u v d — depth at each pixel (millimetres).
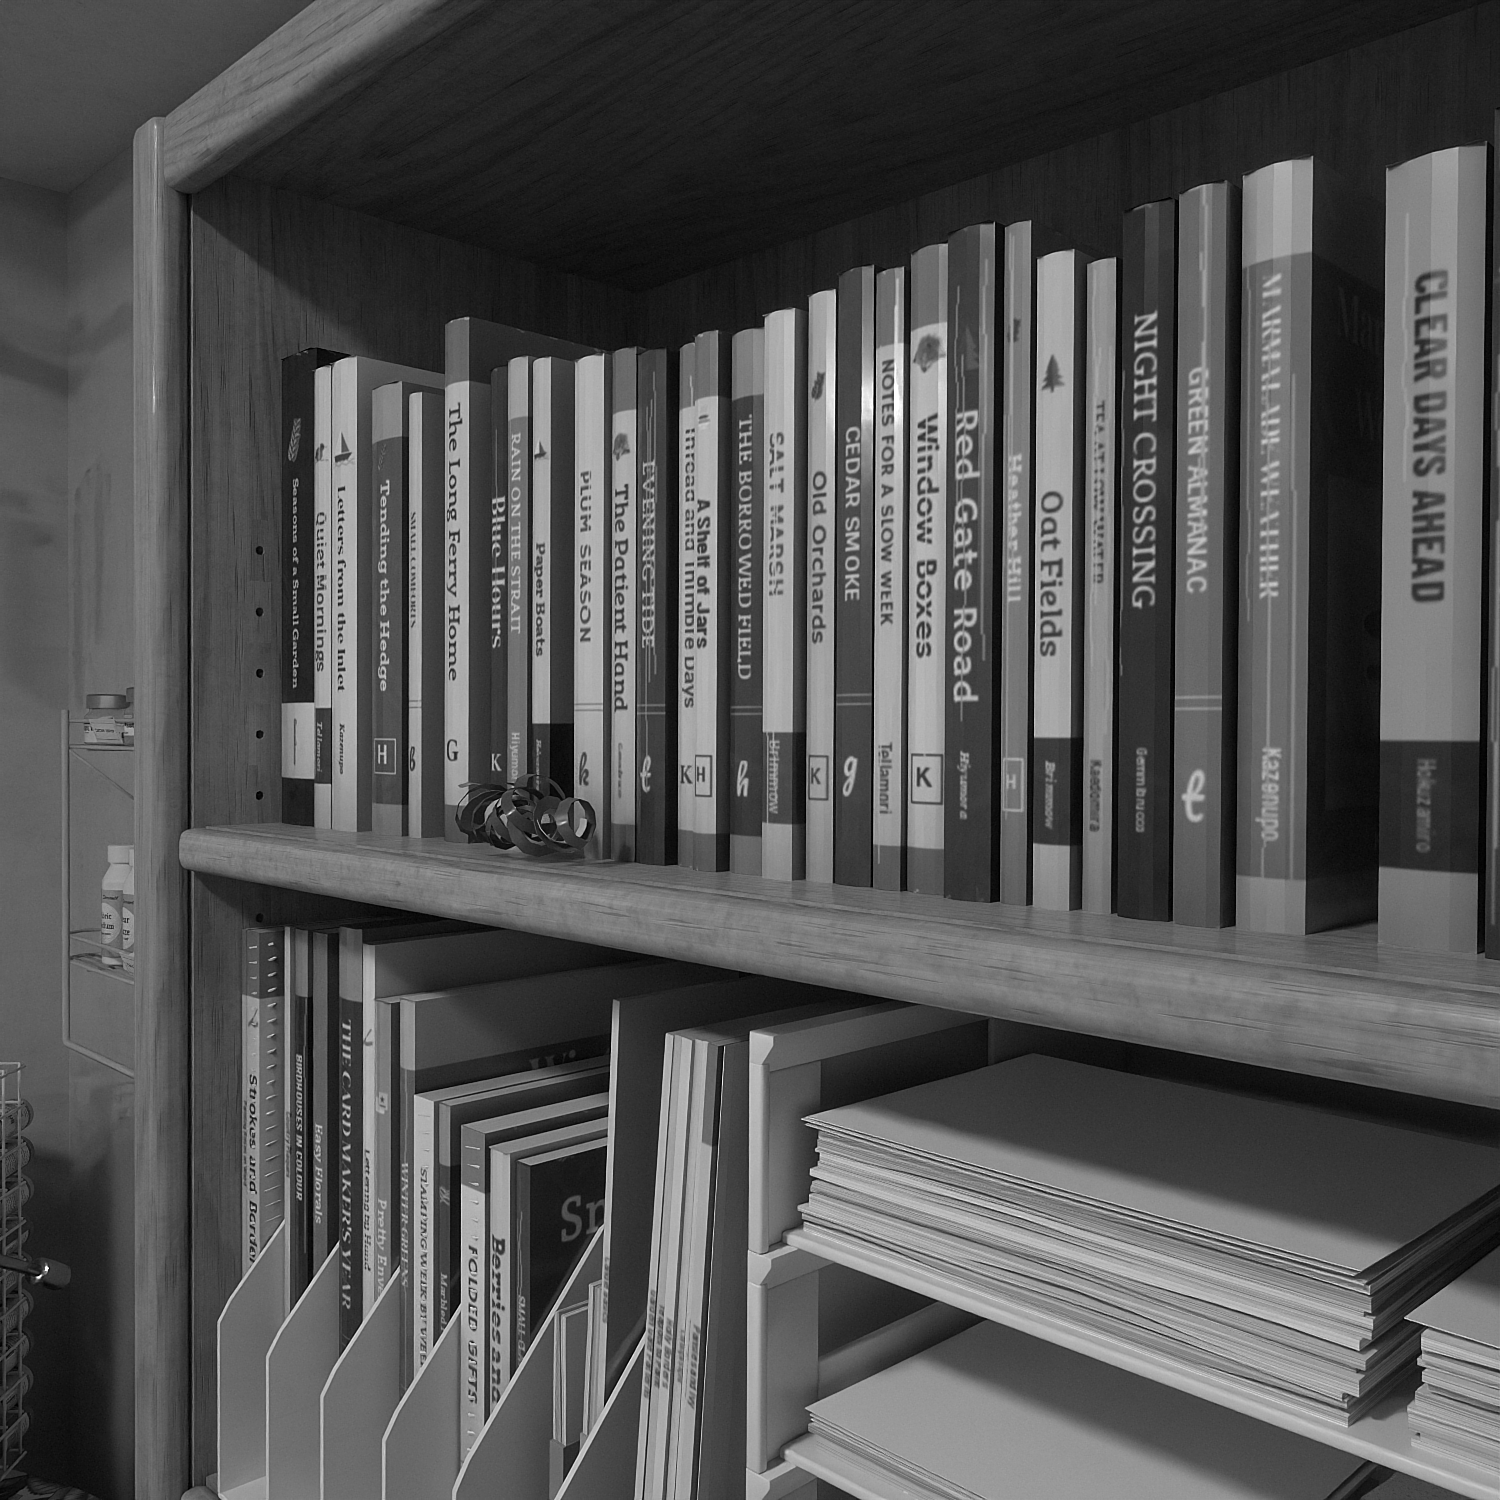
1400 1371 352
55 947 1712
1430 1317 322
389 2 527
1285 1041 288
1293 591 343
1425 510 321
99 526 1641
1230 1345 349
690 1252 472
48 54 1355
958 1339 510
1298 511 343
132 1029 1579
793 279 799
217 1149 711
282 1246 709
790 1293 460
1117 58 582
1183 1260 362
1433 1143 428
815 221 770
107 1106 1635
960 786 409
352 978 658
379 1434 630
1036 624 393
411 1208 627
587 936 457
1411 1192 383
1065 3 538
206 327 701
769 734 466
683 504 504
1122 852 374
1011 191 692
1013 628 399
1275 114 596
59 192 1704
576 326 865
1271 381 346
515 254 826
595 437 532
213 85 638
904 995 362
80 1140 1699
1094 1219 381
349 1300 661
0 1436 1414
